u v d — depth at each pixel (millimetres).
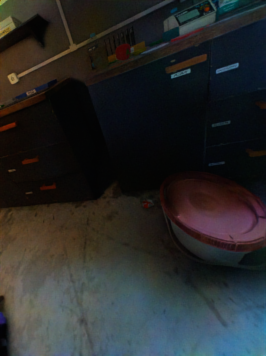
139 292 571
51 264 779
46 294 677
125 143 770
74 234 874
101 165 1340
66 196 1044
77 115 1144
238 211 501
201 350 426
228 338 426
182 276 565
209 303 490
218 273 537
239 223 473
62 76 1256
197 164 756
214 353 415
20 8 1057
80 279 677
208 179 625
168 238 684
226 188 577
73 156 829
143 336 483
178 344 448
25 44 1177
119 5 949
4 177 1063
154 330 485
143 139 738
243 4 848
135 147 771
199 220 521
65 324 573
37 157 855
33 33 1013
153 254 655
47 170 934
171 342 455
